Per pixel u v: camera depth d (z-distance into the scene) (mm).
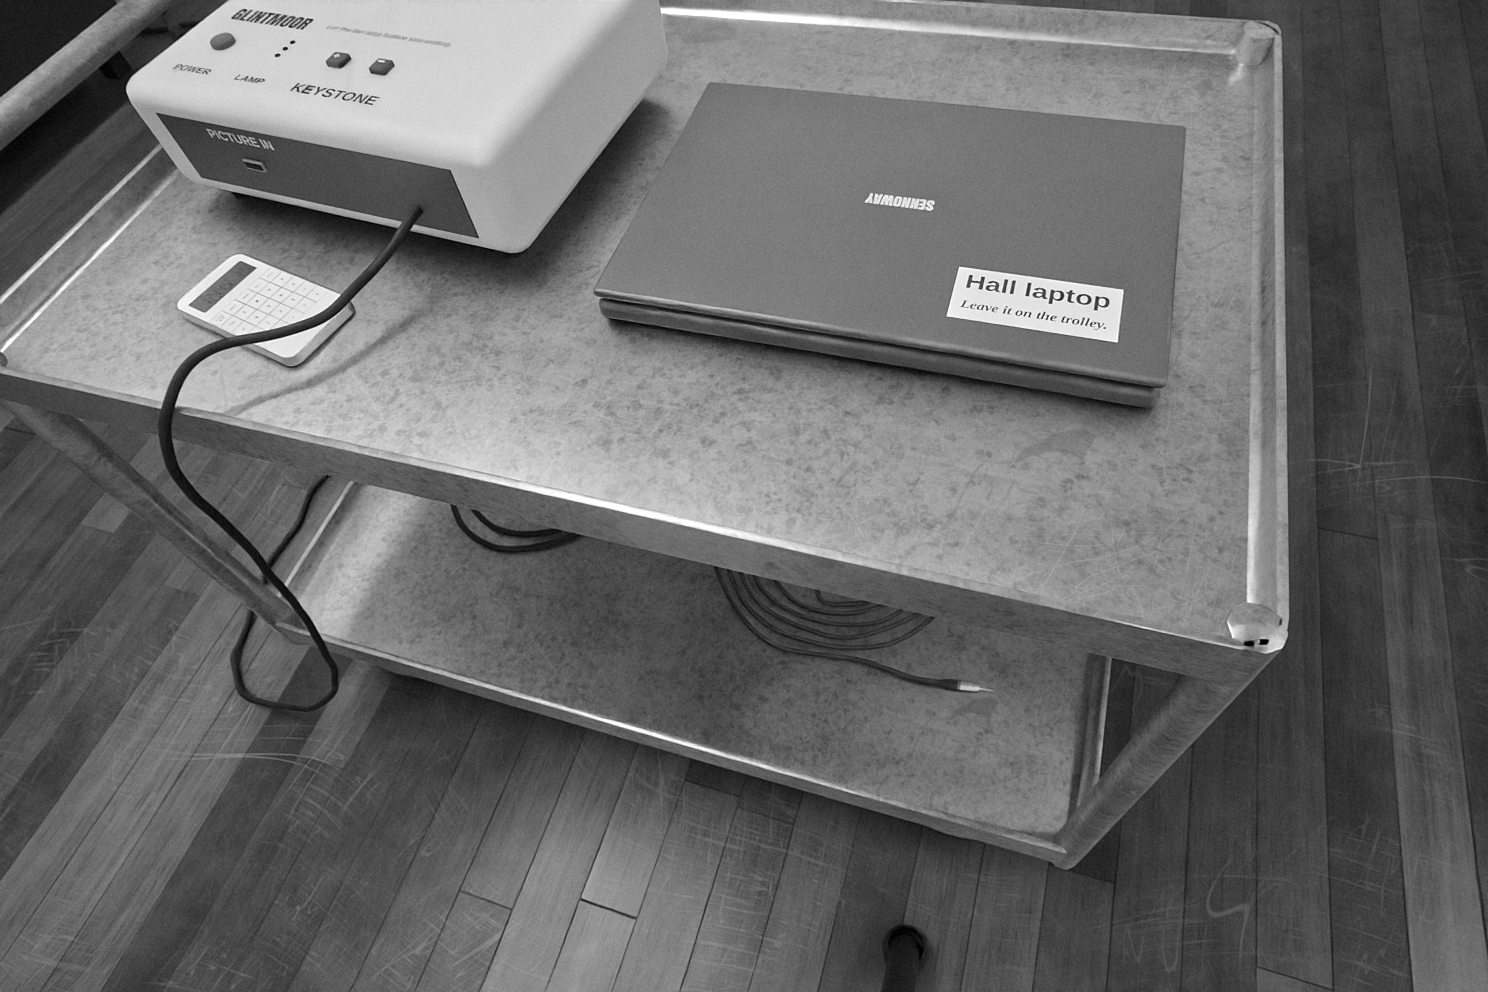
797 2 728
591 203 630
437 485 502
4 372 566
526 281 592
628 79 632
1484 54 1468
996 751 774
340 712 1021
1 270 1548
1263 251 536
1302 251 1267
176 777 997
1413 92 1434
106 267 647
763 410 511
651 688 838
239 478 1231
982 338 489
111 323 612
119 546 1186
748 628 860
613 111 625
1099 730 755
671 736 790
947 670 819
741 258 544
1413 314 1184
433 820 942
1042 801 747
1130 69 655
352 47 593
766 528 467
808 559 440
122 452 1280
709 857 894
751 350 538
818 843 891
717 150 606
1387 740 890
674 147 612
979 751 775
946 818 728
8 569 1184
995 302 502
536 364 549
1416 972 781
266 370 571
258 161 599
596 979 843
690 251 552
